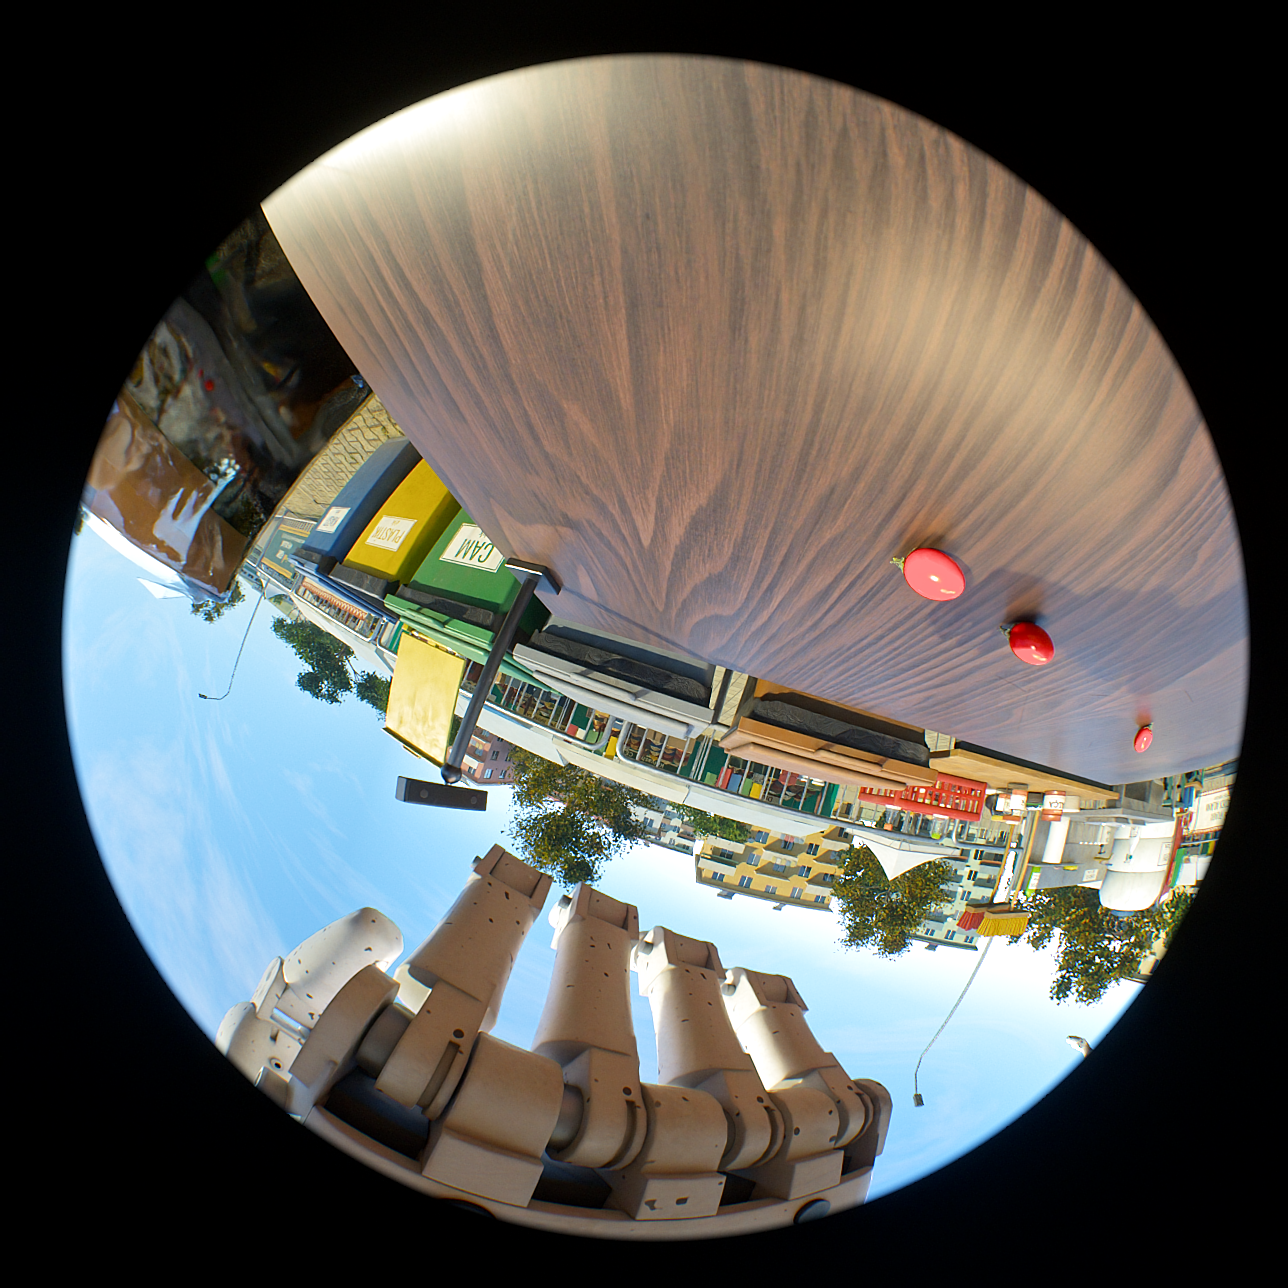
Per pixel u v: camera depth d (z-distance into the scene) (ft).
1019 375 0.179
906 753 2.091
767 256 0.216
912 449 0.384
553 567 1.308
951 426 0.312
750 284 0.260
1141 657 0.301
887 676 1.162
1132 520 0.165
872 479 0.474
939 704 1.202
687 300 0.306
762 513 0.669
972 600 0.598
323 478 6.727
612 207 0.184
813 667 1.358
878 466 0.445
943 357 0.233
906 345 0.248
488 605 2.865
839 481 0.511
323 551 3.562
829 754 2.037
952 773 2.688
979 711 1.093
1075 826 2.687
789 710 2.312
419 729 4.993
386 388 0.534
